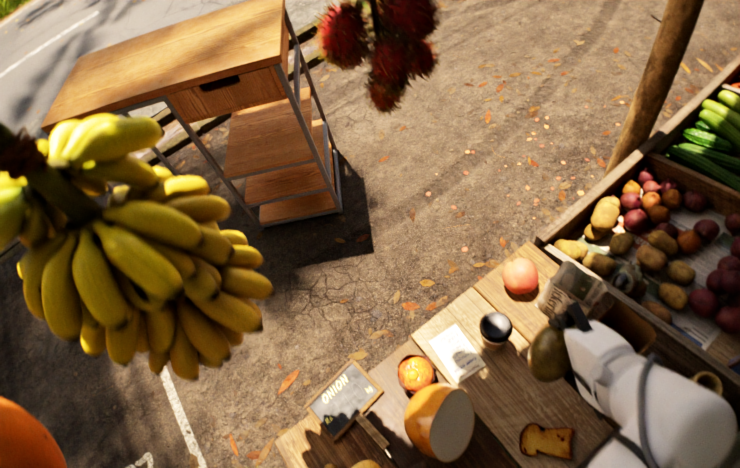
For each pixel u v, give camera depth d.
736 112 1.127
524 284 0.894
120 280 0.346
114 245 0.324
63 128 0.351
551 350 0.569
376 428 0.847
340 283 1.982
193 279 0.380
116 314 0.322
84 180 0.374
